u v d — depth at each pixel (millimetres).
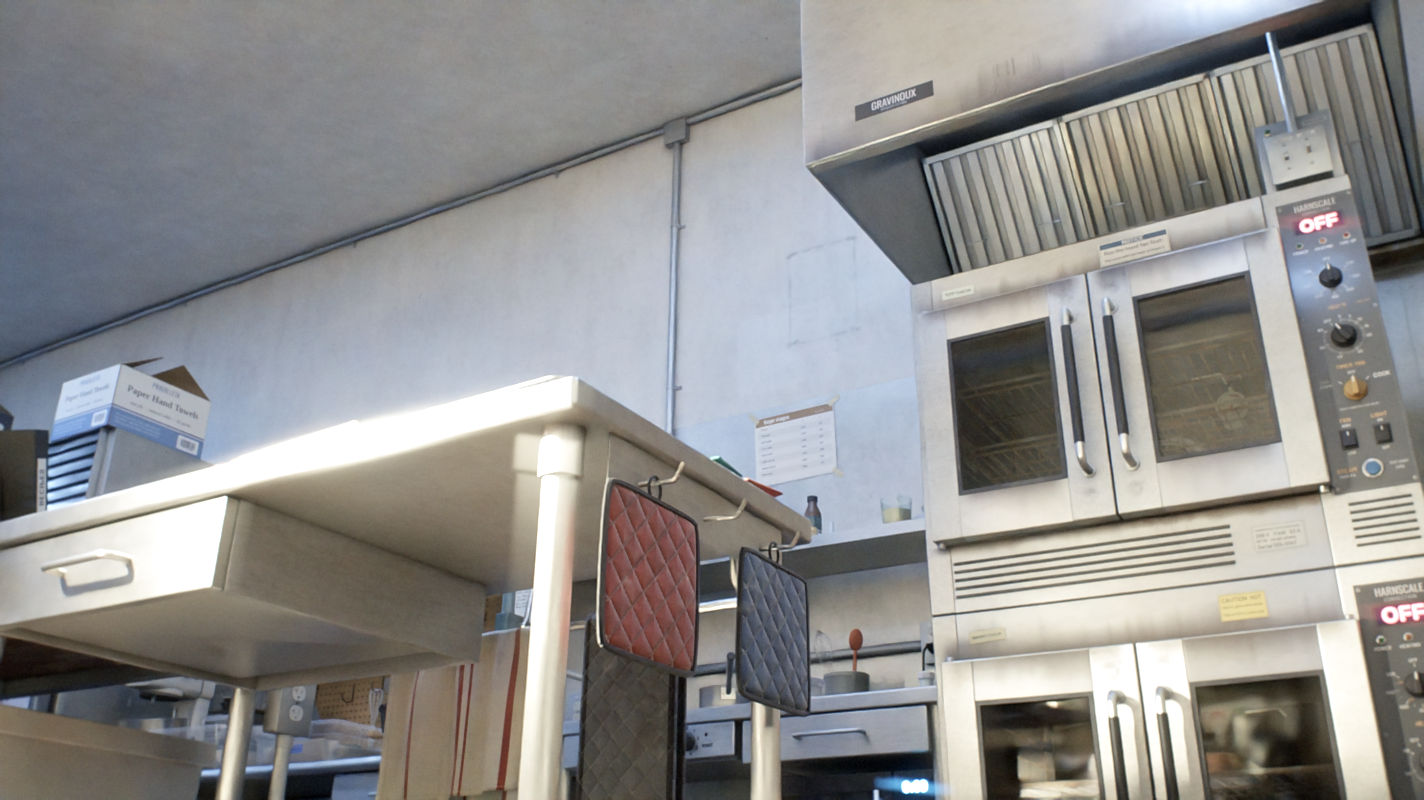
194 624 1844
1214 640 2324
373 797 3561
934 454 2760
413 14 4527
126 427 4788
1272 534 2383
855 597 3913
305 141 5245
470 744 2077
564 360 4950
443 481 1609
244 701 2260
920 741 2973
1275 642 2269
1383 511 2297
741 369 4477
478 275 5404
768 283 4560
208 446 5944
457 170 5427
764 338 4476
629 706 1936
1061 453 2609
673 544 1469
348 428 1592
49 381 6935
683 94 4929
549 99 4968
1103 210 3653
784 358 4397
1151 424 2535
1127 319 2646
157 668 2083
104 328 6784
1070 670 2439
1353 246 2502
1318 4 2492
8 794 2215
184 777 2538
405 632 1888
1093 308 2695
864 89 3012
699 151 4992
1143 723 2336
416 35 4630
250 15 4536
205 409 5126
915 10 3021
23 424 6913
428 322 5458
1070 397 2580
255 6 4493
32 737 2270
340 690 4877
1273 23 2547
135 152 5324
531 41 4653
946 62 2913
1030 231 3754
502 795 2022
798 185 4659
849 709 3094
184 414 5032
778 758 1693
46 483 2416
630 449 1481
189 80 4879
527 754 1282
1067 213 3695
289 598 1712
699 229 4836
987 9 2909
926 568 3826
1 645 1892
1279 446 2392
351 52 4722
